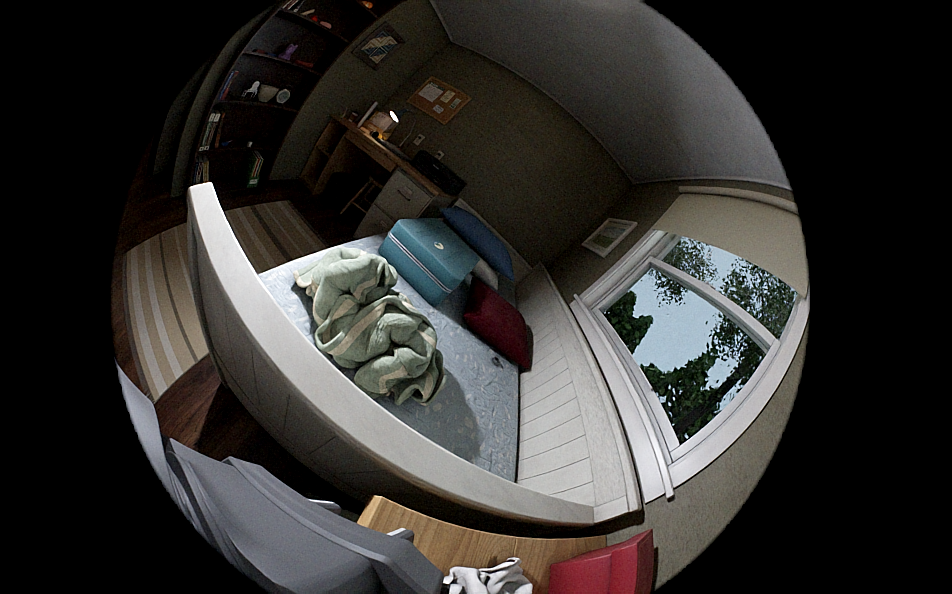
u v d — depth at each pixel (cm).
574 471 39.3
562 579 7.7
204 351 40.0
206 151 35.3
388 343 42.0
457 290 106.9
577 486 34.8
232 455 29.0
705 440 19.0
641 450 32.1
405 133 171.6
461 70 131.7
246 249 79.4
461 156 173.6
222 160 60.1
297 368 15.3
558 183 165.4
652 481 22.7
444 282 76.5
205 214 12.2
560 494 36.1
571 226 178.2
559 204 173.1
